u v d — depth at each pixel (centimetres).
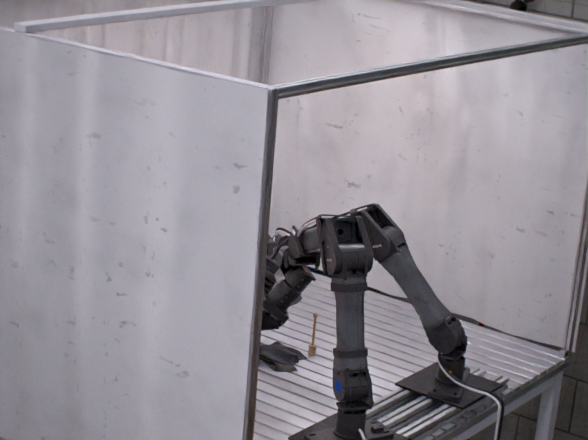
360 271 282.8
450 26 358.5
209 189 230.6
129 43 349.0
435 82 365.2
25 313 266.7
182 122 230.5
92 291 252.7
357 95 379.5
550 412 354.1
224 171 228.2
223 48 381.4
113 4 342.3
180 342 241.1
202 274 235.1
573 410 469.8
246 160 225.5
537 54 343.3
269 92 221.6
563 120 342.9
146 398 250.8
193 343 239.6
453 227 369.4
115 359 254.5
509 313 362.5
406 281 315.5
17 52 255.2
